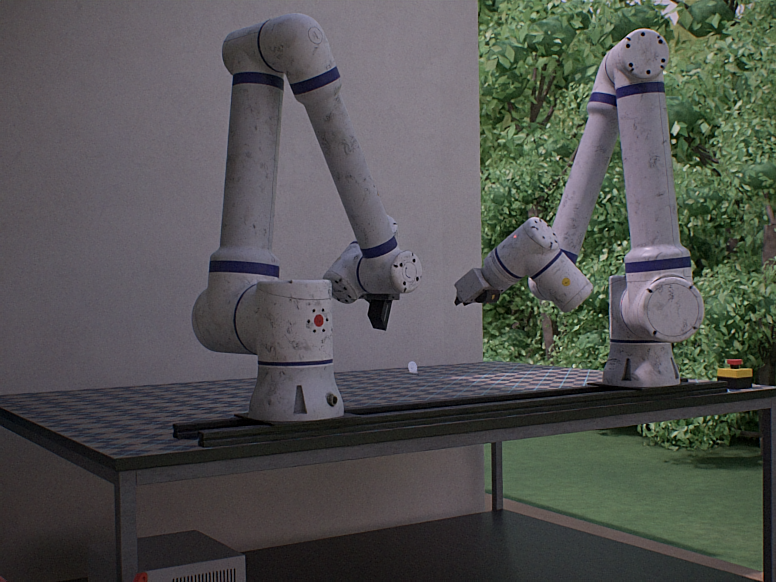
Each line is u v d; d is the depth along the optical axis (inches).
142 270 132.47
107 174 130.12
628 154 98.51
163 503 134.04
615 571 121.59
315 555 131.00
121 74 130.92
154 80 133.09
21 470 125.06
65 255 127.57
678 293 96.62
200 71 136.20
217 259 89.45
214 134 137.25
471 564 125.73
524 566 124.45
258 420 83.30
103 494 130.10
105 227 130.04
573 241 103.33
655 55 96.57
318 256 145.10
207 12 136.63
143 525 132.72
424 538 138.82
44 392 120.91
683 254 97.37
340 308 146.90
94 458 78.55
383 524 150.66
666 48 96.61
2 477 123.95
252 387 123.33
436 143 154.87
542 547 133.12
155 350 133.40
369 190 92.50
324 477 145.78
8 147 124.07
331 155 91.13
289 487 143.07
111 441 82.35
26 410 103.61
